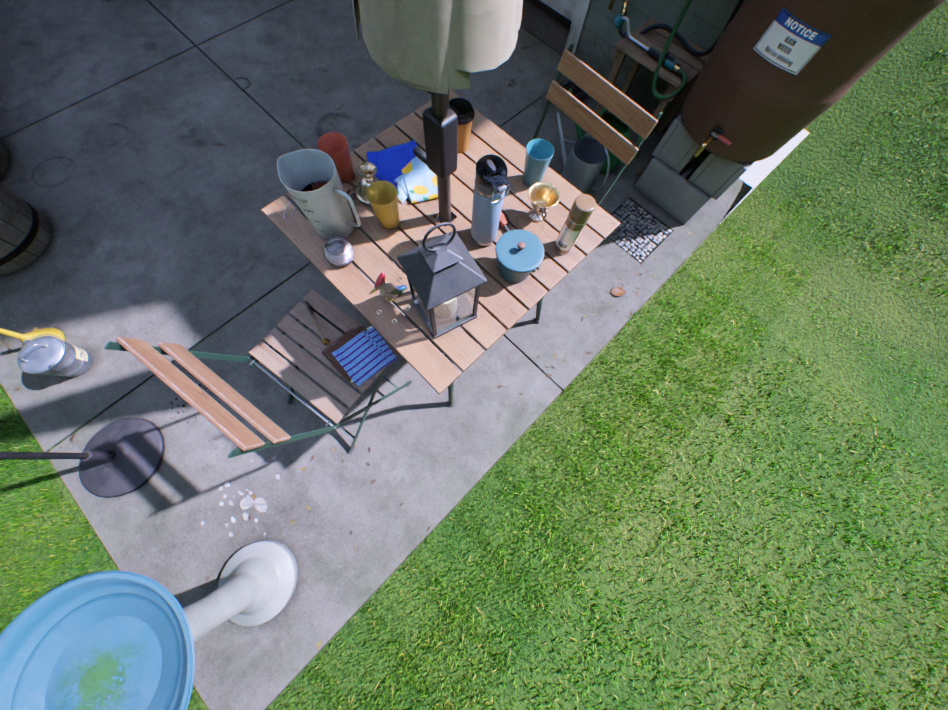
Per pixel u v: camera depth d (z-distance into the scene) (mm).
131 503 1391
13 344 1564
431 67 503
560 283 1805
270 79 2151
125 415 1494
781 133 1424
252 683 1234
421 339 892
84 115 1990
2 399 1494
